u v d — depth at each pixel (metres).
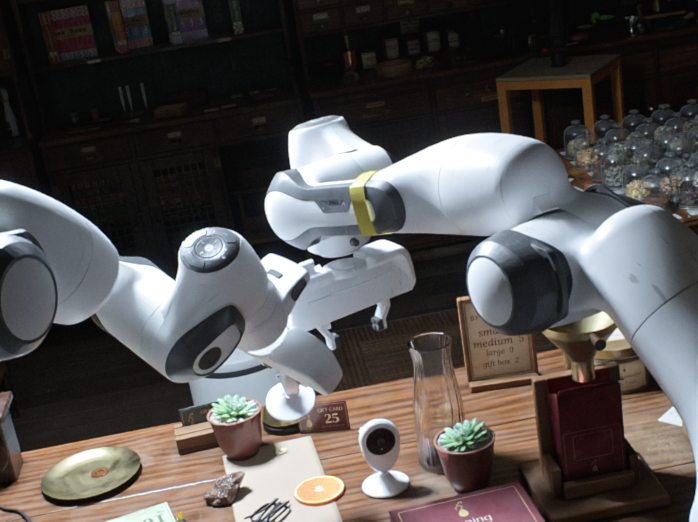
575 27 5.493
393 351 4.338
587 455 1.529
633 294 0.955
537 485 1.573
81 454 1.887
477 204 1.121
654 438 1.681
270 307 1.339
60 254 1.016
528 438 1.737
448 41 5.321
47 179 5.216
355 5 5.103
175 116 5.057
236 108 5.021
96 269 1.061
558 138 5.122
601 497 1.521
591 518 1.499
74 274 1.037
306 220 1.321
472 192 1.121
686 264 0.944
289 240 1.365
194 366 1.261
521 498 1.468
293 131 1.449
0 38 4.908
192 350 1.247
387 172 1.221
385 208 1.209
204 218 5.558
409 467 1.707
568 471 1.533
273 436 1.868
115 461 1.861
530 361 1.915
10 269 0.881
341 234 1.287
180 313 1.249
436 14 5.165
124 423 4.100
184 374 1.264
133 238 5.412
